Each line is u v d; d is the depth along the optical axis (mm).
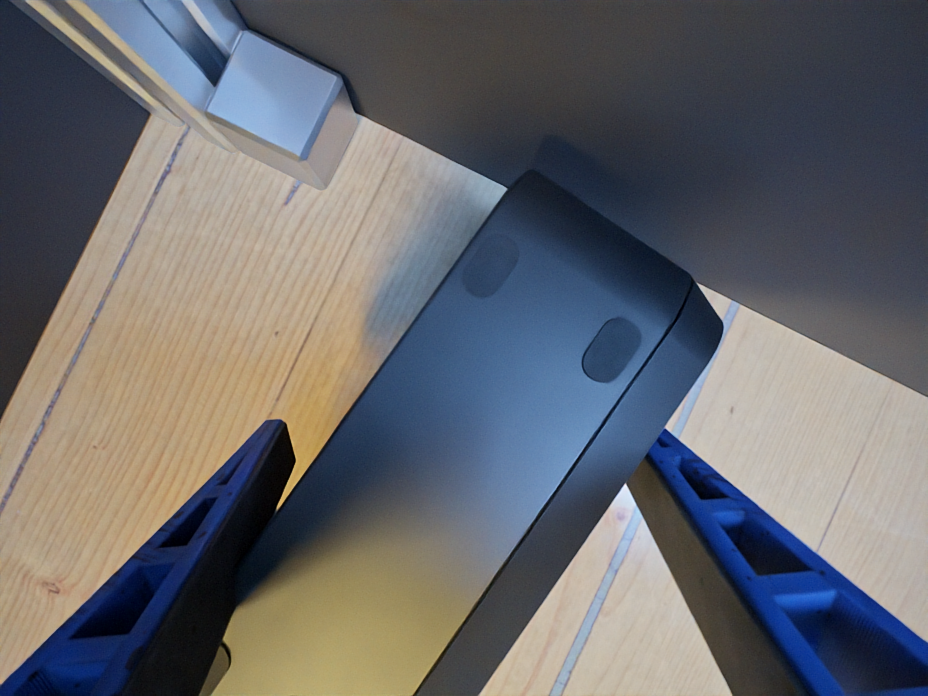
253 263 156
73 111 128
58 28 106
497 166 147
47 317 151
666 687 165
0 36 104
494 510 82
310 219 157
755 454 167
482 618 83
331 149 145
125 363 154
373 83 132
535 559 83
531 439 83
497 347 84
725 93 78
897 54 60
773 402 167
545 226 85
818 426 168
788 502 168
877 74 63
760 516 74
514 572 83
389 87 130
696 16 67
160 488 155
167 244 154
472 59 101
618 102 93
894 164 77
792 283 133
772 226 110
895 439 170
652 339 83
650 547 165
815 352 168
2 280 131
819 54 64
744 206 107
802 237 109
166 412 155
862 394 169
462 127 133
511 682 162
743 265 136
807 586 63
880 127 71
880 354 152
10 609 152
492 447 83
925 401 170
